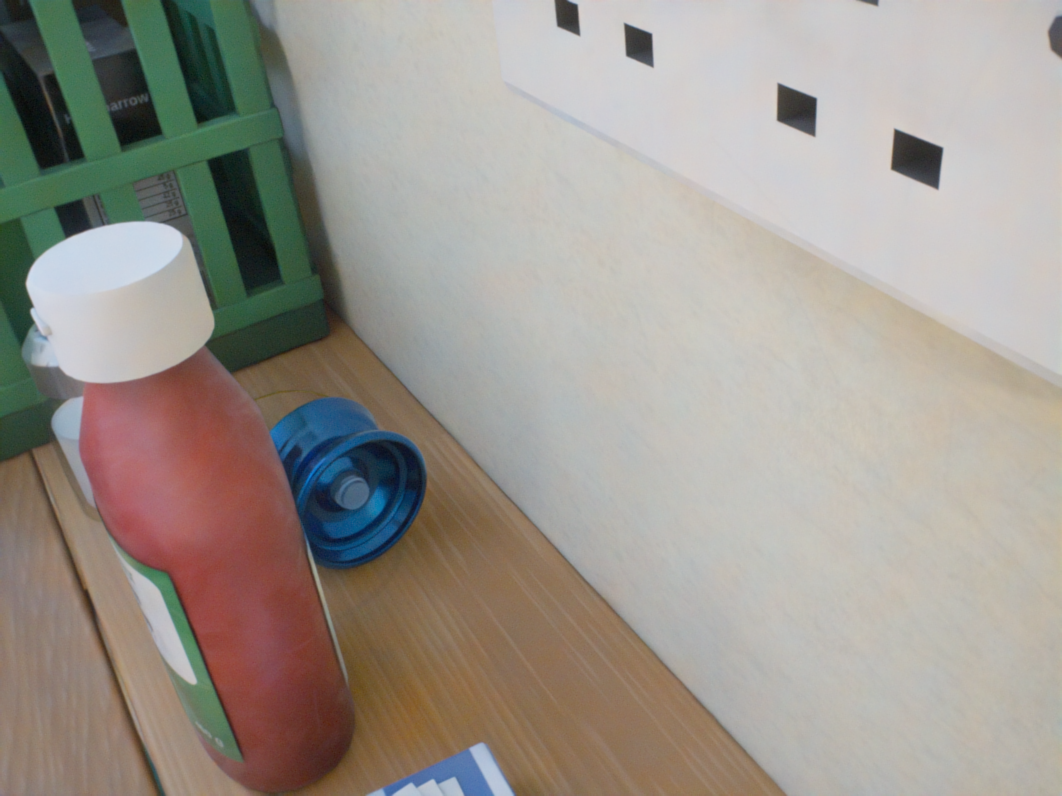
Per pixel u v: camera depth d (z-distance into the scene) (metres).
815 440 0.252
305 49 0.466
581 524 0.395
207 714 0.327
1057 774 0.222
